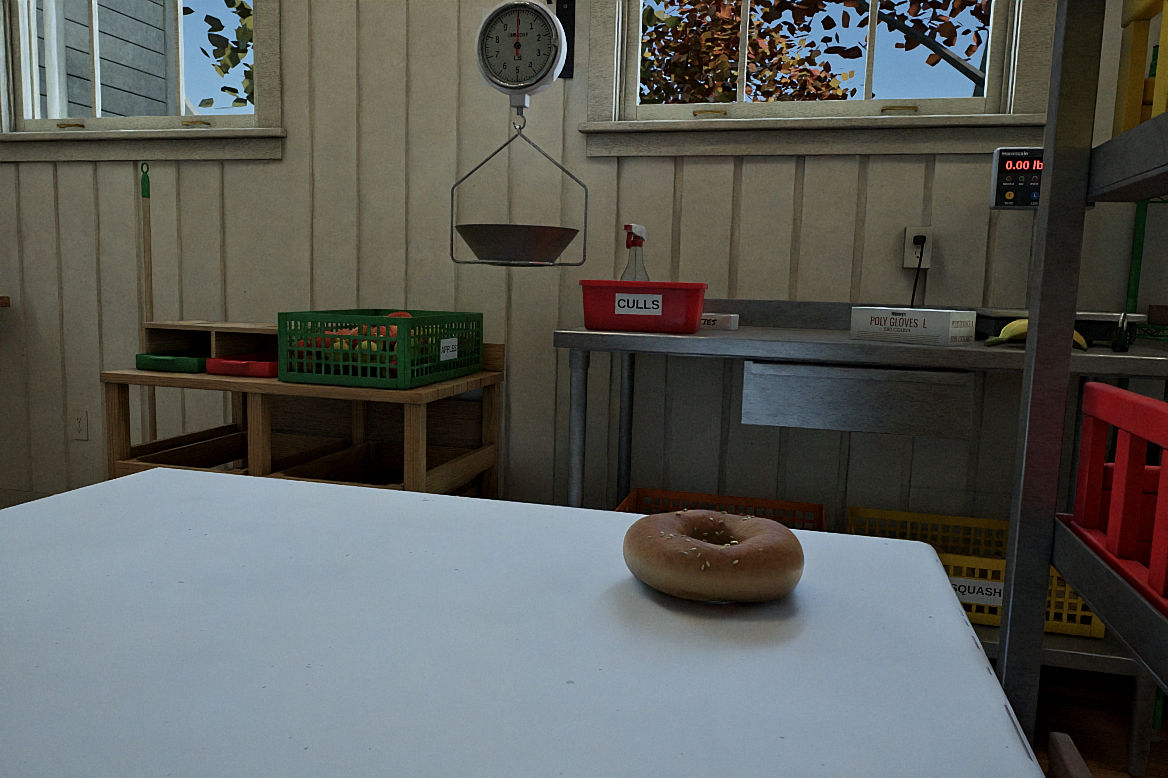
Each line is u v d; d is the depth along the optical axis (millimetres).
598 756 307
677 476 2702
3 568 480
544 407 2790
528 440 2817
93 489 659
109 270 3163
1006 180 2255
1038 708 2130
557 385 2785
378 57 2806
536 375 2785
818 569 521
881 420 1870
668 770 299
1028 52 2312
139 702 335
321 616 426
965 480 2487
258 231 2988
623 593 470
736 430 2640
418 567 503
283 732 316
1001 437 2450
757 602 463
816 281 2532
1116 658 1818
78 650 379
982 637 1902
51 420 3306
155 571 482
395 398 2220
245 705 335
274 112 2903
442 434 2840
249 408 2344
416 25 2761
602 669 376
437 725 325
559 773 295
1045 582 622
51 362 3276
